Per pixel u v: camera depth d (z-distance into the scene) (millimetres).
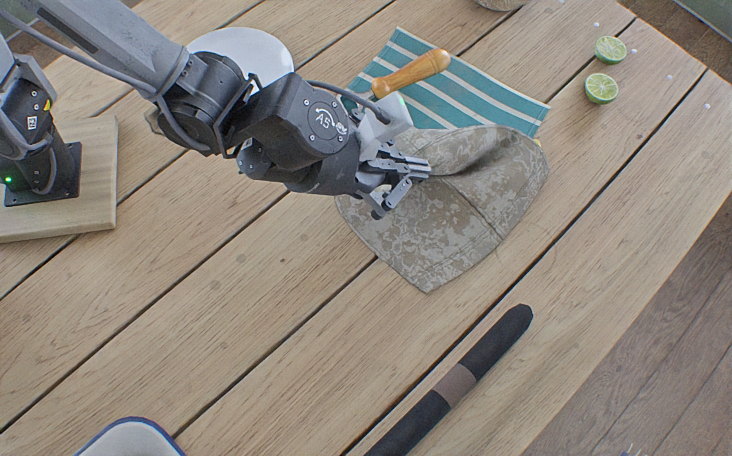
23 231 821
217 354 772
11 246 832
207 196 868
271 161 651
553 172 889
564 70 972
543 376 762
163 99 594
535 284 815
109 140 886
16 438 717
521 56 982
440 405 717
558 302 804
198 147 624
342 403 747
